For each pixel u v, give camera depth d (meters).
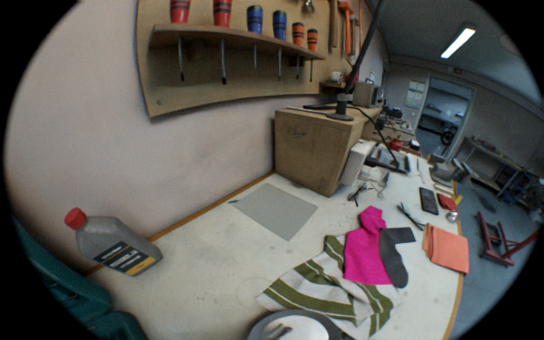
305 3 0.254
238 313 0.148
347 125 0.291
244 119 0.374
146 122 0.201
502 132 0.804
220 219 0.360
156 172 0.253
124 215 0.212
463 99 2.944
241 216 0.373
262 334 0.105
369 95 0.530
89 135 0.124
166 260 0.227
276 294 0.189
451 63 1.053
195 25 0.109
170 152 0.264
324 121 0.324
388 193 0.435
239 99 0.332
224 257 0.261
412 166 0.590
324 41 0.417
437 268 0.161
